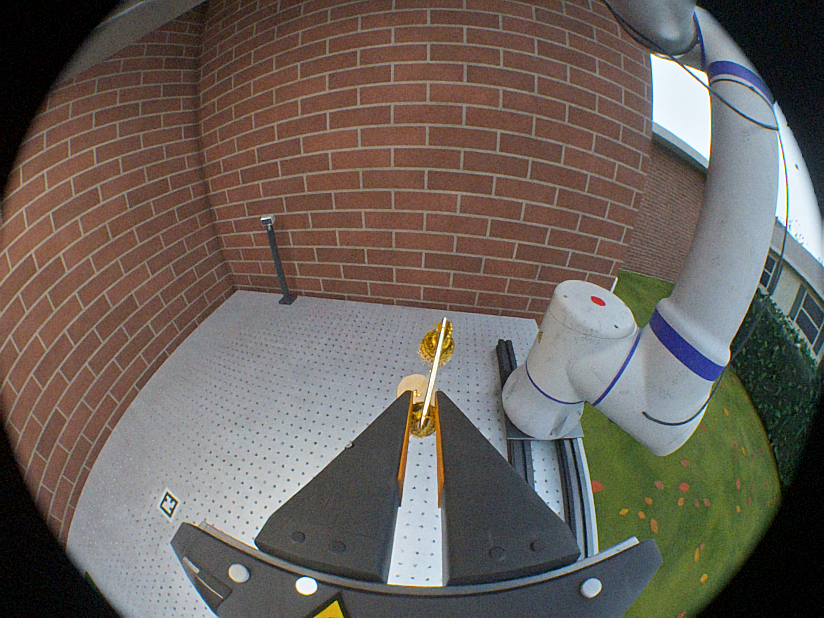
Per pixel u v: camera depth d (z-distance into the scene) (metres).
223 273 0.950
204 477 0.331
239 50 0.388
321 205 0.746
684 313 0.181
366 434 0.108
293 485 0.370
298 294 0.989
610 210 0.580
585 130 0.464
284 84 0.498
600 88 0.364
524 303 0.842
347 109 0.551
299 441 0.454
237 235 0.856
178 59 0.283
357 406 0.541
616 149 0.462
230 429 0.447
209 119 0.553
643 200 2.534
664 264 2.983
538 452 0.429
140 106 0.265
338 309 0.861
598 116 0.423
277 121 0.578
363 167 0.657
